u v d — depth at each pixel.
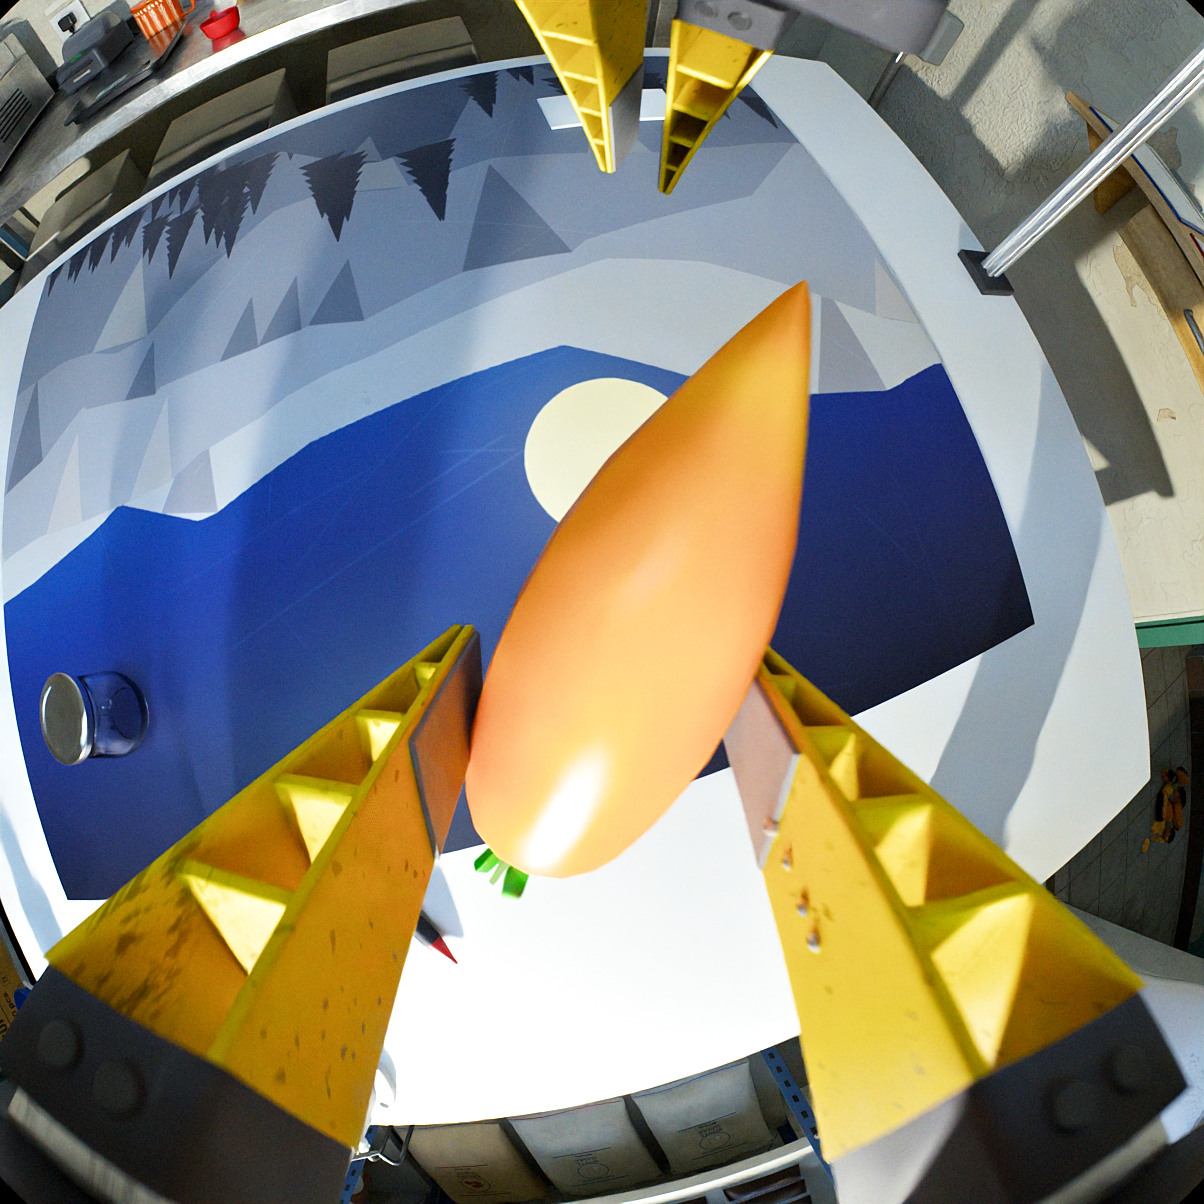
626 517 0.063
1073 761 0.366
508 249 0.376
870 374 0.386
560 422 0.361
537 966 0.318
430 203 0.379
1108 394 0.685
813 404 0.378
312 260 0.365
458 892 0.321
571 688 0.067
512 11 0.704
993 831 0.352
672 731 0.068
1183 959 0.544
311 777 0.050
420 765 0.062
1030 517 0.388
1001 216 0.743
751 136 0.418
